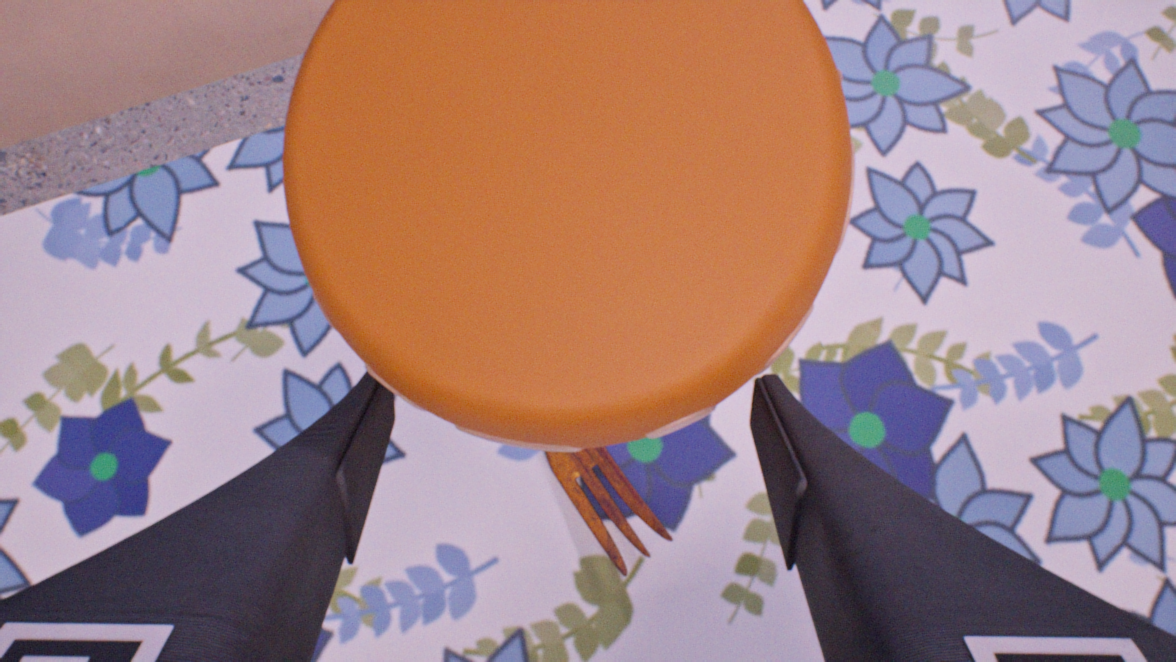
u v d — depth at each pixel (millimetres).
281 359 479
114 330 483
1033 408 472
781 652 441
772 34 117
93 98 677
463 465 465
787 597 448
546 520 457
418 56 120
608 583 450
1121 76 521
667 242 114
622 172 116
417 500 460
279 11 658
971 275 490
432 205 118
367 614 446
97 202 502
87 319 485
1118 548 454
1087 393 474
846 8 532
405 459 465
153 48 648
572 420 114
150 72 672
